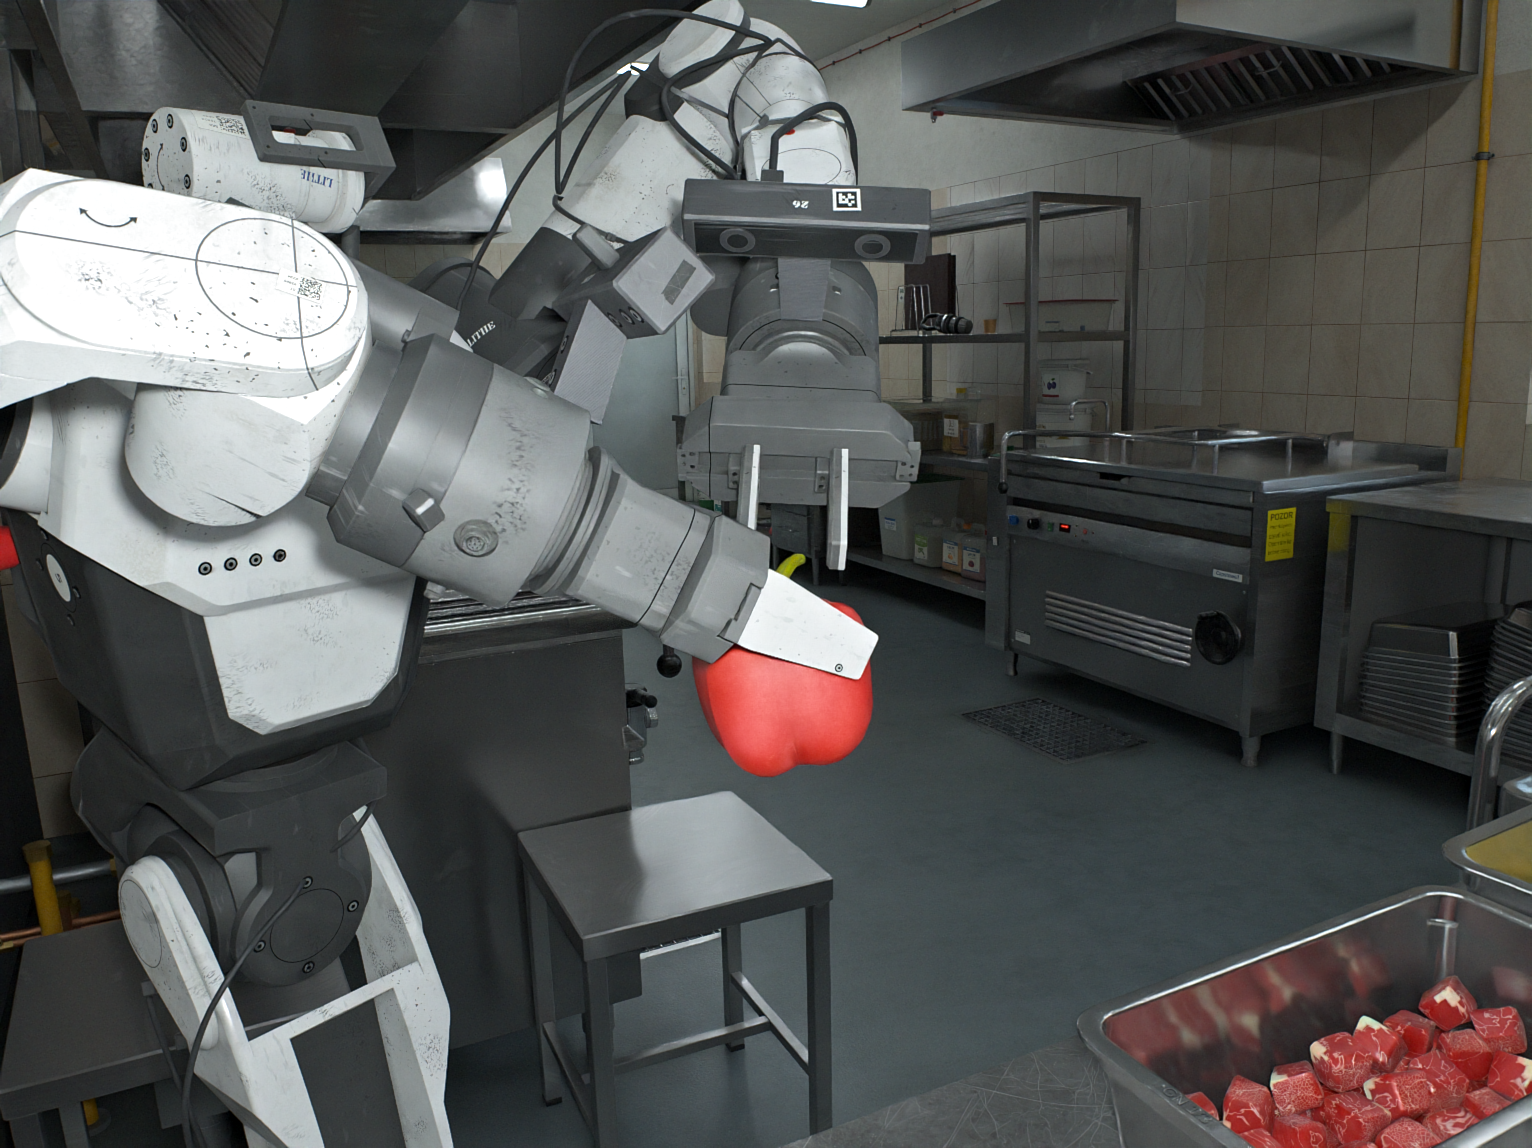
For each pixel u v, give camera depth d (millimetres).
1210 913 2650
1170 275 4953
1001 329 6016
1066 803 3307
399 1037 845
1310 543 3424
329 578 703
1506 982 693
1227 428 4325
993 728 3961
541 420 425
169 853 806
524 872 1951
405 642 788
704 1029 2255
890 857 2993
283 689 712
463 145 4995
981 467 5078
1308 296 4354
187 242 360
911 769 3602
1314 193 4274
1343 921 698
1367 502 3212
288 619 700
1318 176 4249
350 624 737
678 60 853
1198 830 3099
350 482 403
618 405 9337
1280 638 3434
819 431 579
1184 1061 635
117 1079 1321
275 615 692
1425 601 3609
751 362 614
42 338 329
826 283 600
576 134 8776
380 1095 858
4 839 2331
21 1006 1433
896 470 601
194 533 626
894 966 2468
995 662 4759
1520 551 3634
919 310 5876
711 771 3627
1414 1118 608
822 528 6330
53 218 339
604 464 449
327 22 2690
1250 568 3367
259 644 689
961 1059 2138
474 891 1939
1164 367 5048
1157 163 4939
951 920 2658
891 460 591
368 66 3130
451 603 1912
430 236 8317
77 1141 1649
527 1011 2023
